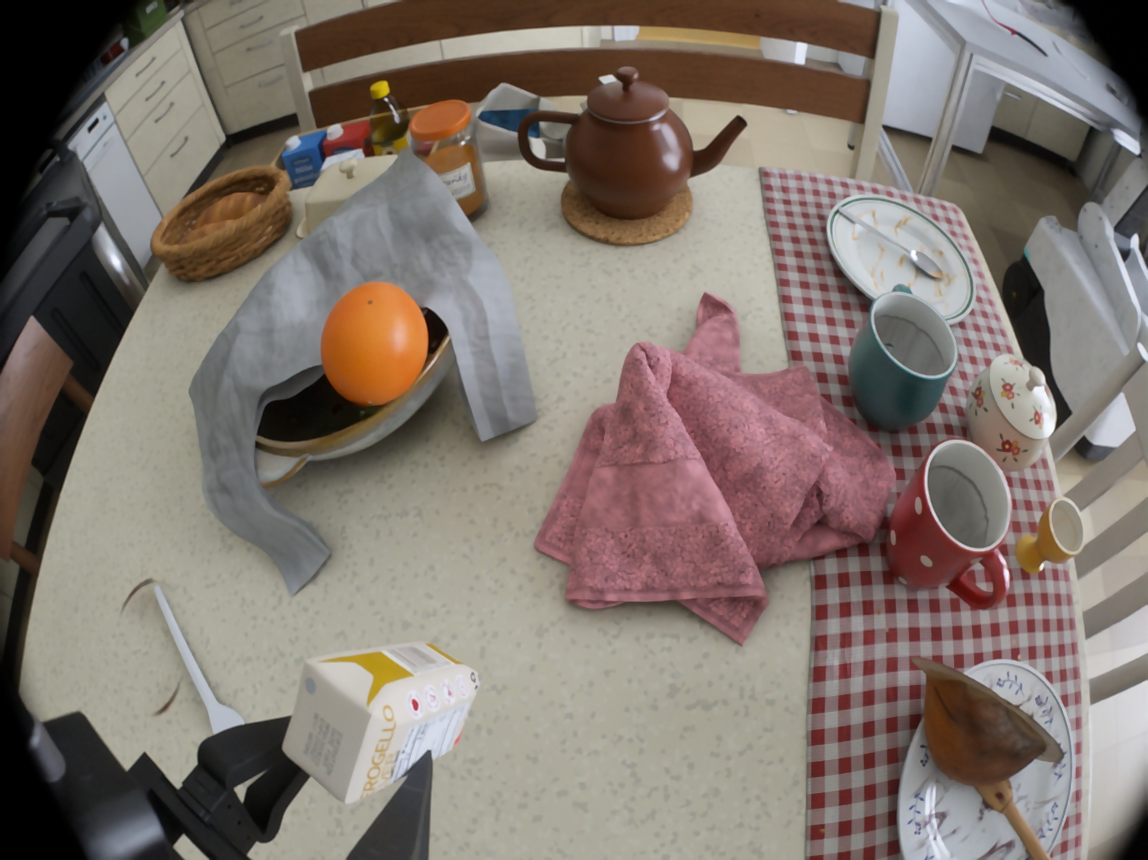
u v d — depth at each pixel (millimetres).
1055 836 278
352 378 364
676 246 583
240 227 579
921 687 373
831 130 1986
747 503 402
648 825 348
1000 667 354
